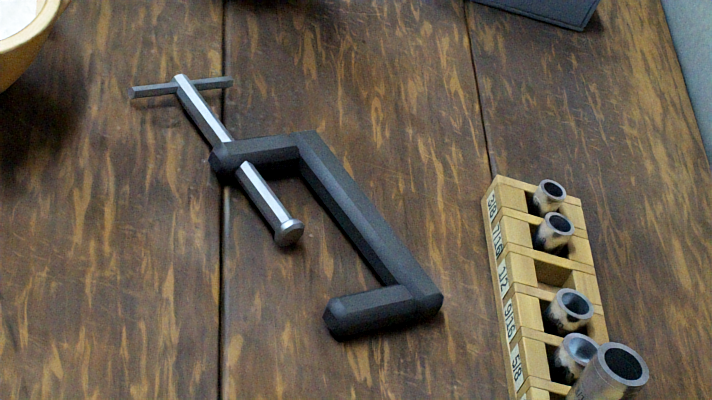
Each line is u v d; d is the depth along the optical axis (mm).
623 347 960
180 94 1065
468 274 1070
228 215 1024
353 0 1235
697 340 1113
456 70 1223
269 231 1027
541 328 1021
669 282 1145
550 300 1042
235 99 1103
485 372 1013
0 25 949
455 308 1043
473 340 1029
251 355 950
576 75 1280
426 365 998
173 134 1057
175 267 976
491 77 1235
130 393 898
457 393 992
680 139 1274
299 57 1161
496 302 1058
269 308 981
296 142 1067
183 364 927
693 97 1330
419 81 1196
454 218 1104
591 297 1059
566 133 1221
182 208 1013
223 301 975
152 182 1019
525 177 1165
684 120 1295
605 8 1367
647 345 1090
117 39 1101
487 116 1199
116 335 922
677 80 1332
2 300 908
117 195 999
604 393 944
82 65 1070
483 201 1120
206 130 1050
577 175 1191
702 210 1220
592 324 1041
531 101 1233
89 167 1007
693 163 1258
